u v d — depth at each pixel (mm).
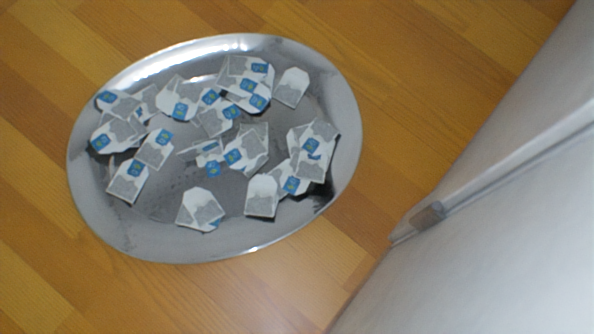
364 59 903
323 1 930
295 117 864
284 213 811
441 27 929
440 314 320
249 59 864
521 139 401
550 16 947
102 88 835
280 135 853
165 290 780
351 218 825
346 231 819
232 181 826
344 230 819
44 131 837
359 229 821
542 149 362
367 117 874
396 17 929
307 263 802
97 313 766
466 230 422
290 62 882
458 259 377
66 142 834
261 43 880
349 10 928
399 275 558
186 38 896
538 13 947
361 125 840
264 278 793
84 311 766
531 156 378
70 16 896
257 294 785
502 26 936
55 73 866
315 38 909
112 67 874
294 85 871
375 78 894
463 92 896
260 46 881
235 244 787
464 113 885
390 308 473
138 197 815
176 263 765
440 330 297
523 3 952
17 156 824
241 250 778
